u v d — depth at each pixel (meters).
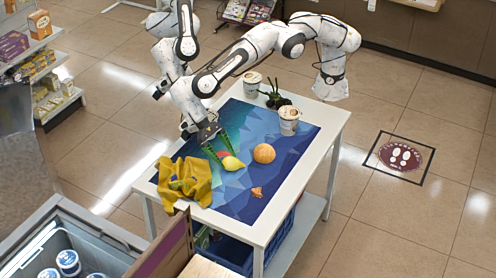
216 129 2.053
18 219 2.619
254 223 1.877
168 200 1.958
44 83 3.602
